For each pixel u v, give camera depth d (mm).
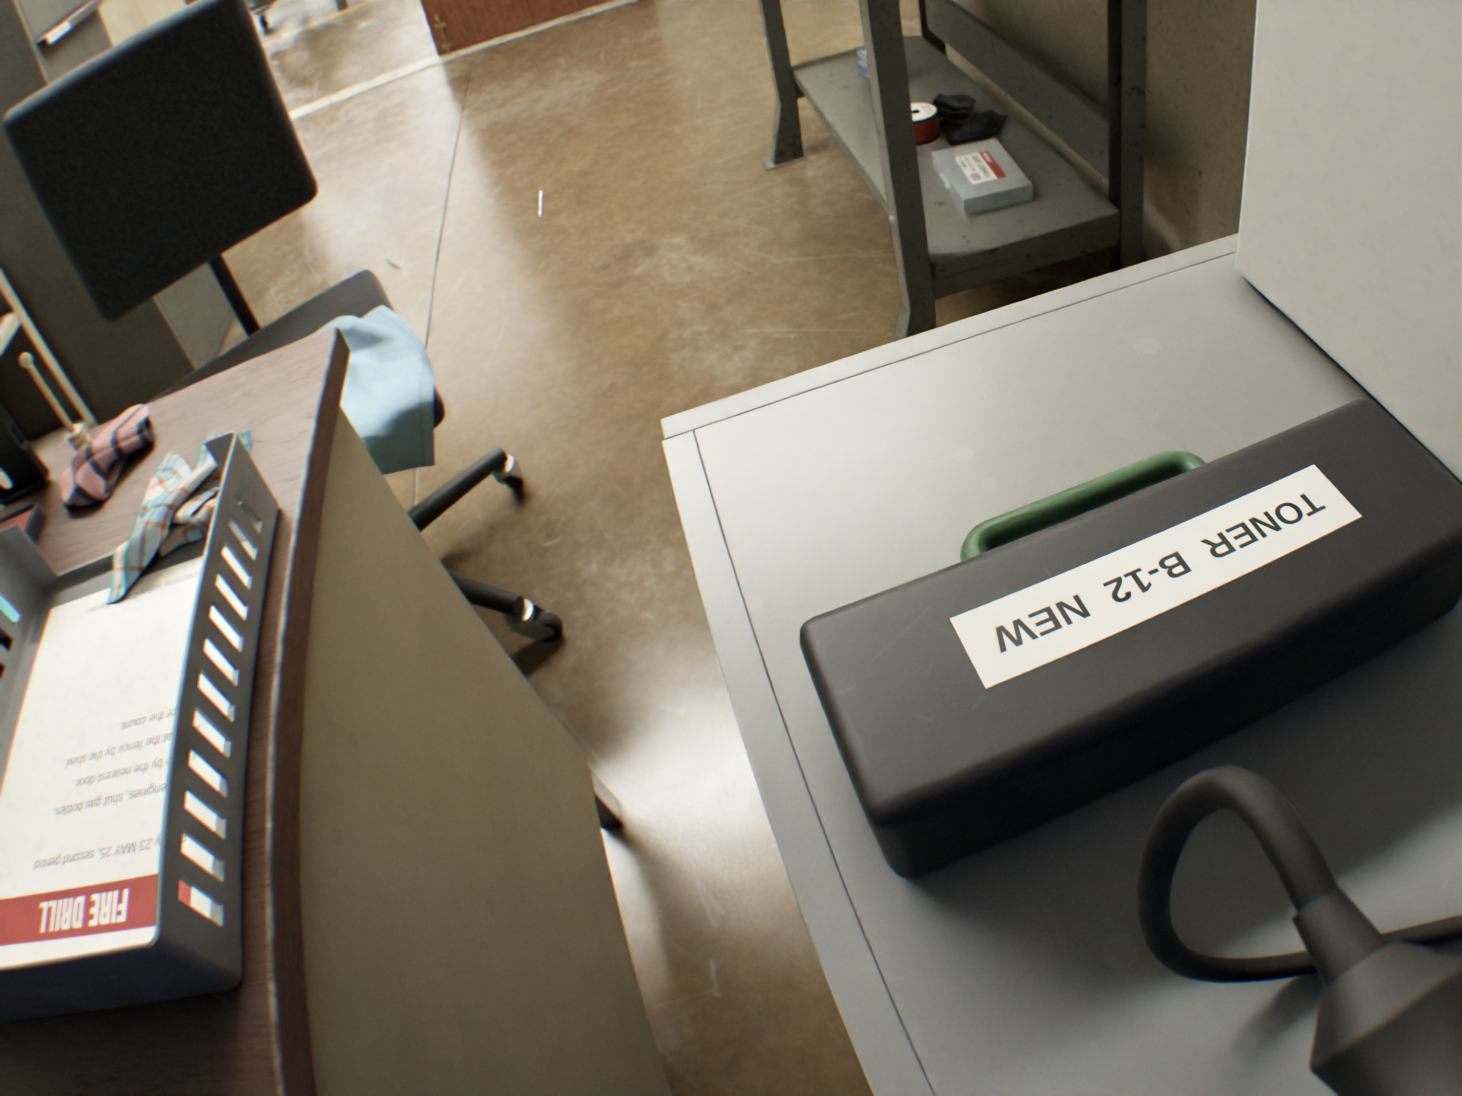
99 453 528
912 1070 247
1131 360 498
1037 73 1806
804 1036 886
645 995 916
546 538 1473
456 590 828
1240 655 295
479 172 2563
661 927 985
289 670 430
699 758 1168
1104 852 303
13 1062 212
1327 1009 124
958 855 294
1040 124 2228
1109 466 442
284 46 4318
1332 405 462
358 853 448
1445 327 389
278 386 614
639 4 3647
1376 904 276
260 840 339
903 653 303
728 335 1857
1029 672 295
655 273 2049
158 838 325
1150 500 346
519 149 2650
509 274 2105
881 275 1977
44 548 484
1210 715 306
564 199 2364
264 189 1122
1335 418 371
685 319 1909
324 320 1185
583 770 1020
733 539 421
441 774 624
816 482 445
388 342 1101
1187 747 315
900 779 268
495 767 746
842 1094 834
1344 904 137
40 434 1646
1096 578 321
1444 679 340
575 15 3640
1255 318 518
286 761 388
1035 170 1788
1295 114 440
